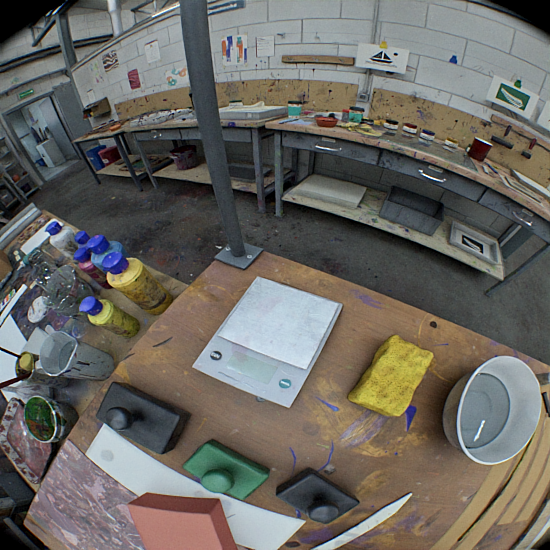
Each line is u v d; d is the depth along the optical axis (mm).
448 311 1239
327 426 231
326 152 1059
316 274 361
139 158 2165
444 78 625
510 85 394
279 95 1214
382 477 183
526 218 739
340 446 215
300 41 708
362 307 327
